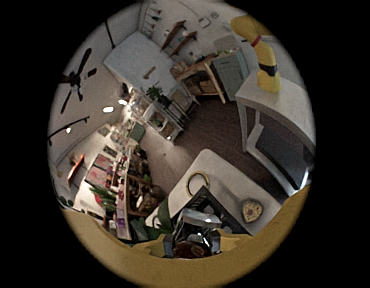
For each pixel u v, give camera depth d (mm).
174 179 1419
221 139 1123
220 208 170
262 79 172
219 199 233
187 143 1622
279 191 251
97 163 1535
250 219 103
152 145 2925
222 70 793
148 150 3014
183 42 799
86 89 623
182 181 391
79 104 592
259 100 219
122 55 830
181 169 1418
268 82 144
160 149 2316
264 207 99
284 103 97
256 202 119
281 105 114
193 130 1673
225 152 993
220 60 660
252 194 157
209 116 1519
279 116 135
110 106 3048
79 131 971
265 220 69
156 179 1803
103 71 877
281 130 414
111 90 2126
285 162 223
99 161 1665
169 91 1892
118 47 614
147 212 1004
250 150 639
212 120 1417
